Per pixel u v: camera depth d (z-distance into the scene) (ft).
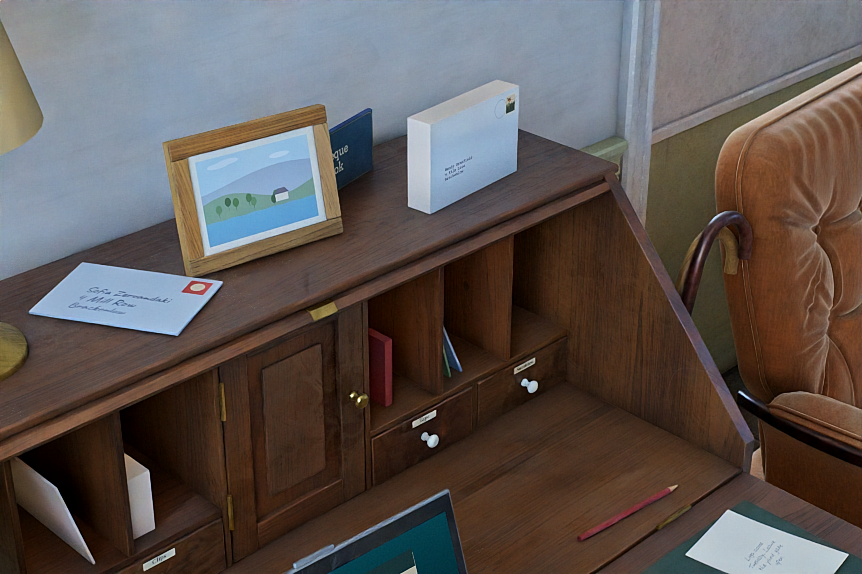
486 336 6.217
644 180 7.852
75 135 5.283
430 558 4.542
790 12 10.464
